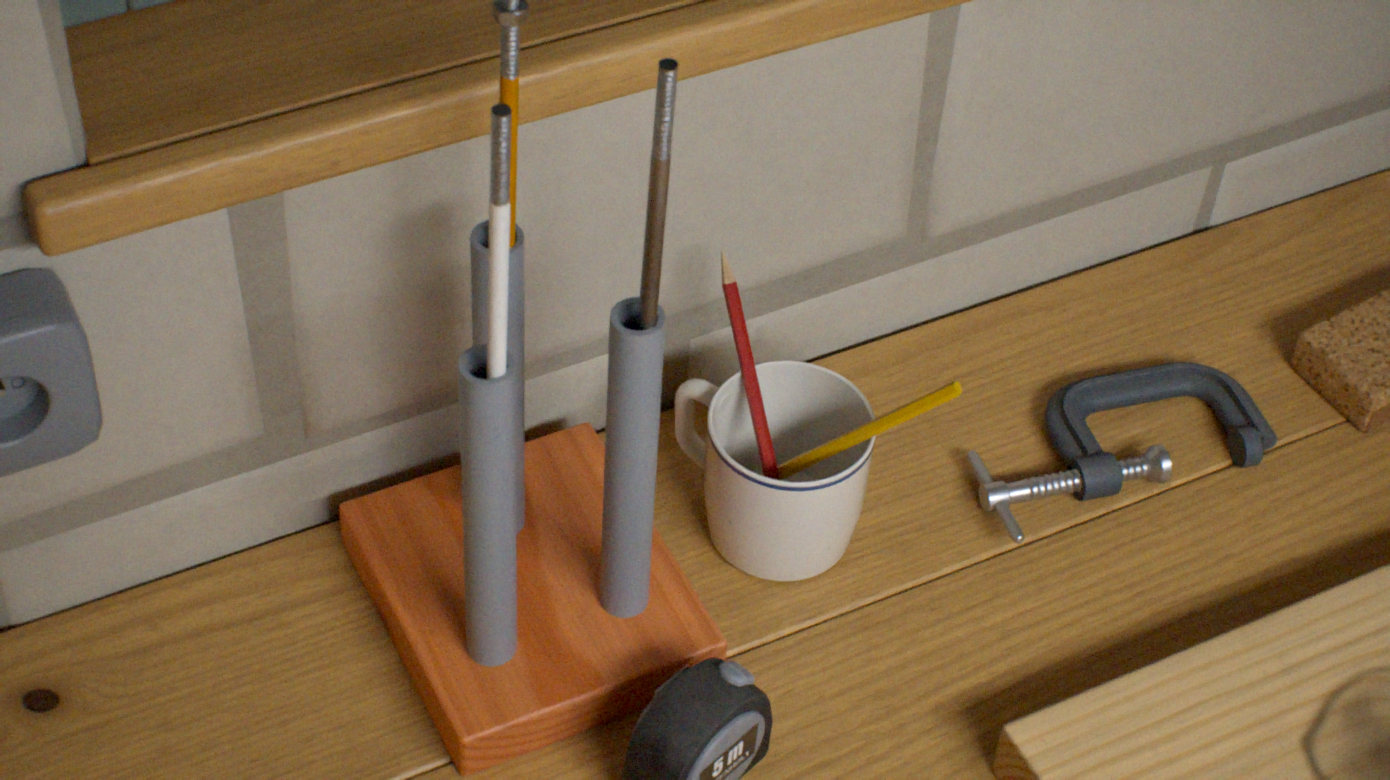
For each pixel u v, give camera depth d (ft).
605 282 3.799
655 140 2.942
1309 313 4.338
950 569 3.854
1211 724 3.497
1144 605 3.817
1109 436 4.085
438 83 3.278
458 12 3.398
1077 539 3.911
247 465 3.704
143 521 3.662
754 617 3.757
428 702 3.561
